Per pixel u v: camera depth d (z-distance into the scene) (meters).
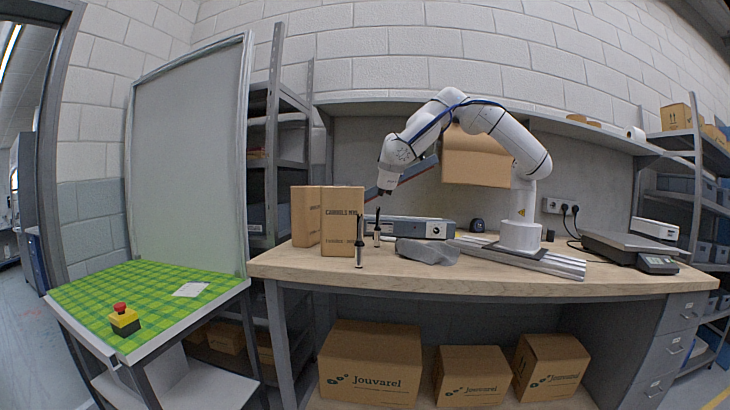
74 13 0.384
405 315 1.439
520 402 0.873
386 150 0.668
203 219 0.983
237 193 0.896
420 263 0.672
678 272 0.450
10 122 1.175
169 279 0.901
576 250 0.831
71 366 0.964
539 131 1.051
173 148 0.947
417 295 0.638
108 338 0.458
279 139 1.352
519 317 1.318
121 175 1.055
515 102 1.074
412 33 1.087
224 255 0.997
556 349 0.858
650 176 0.931
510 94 1.069
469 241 0.812
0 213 1.852
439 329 1.421
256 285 1.471
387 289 0.596
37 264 1.422
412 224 0.955
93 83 0.709
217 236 0.985
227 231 0.968
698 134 0.409
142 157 1.000
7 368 0.541
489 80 1.075
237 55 0.801
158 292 0.773
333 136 1.249
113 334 0.481
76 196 0.781
